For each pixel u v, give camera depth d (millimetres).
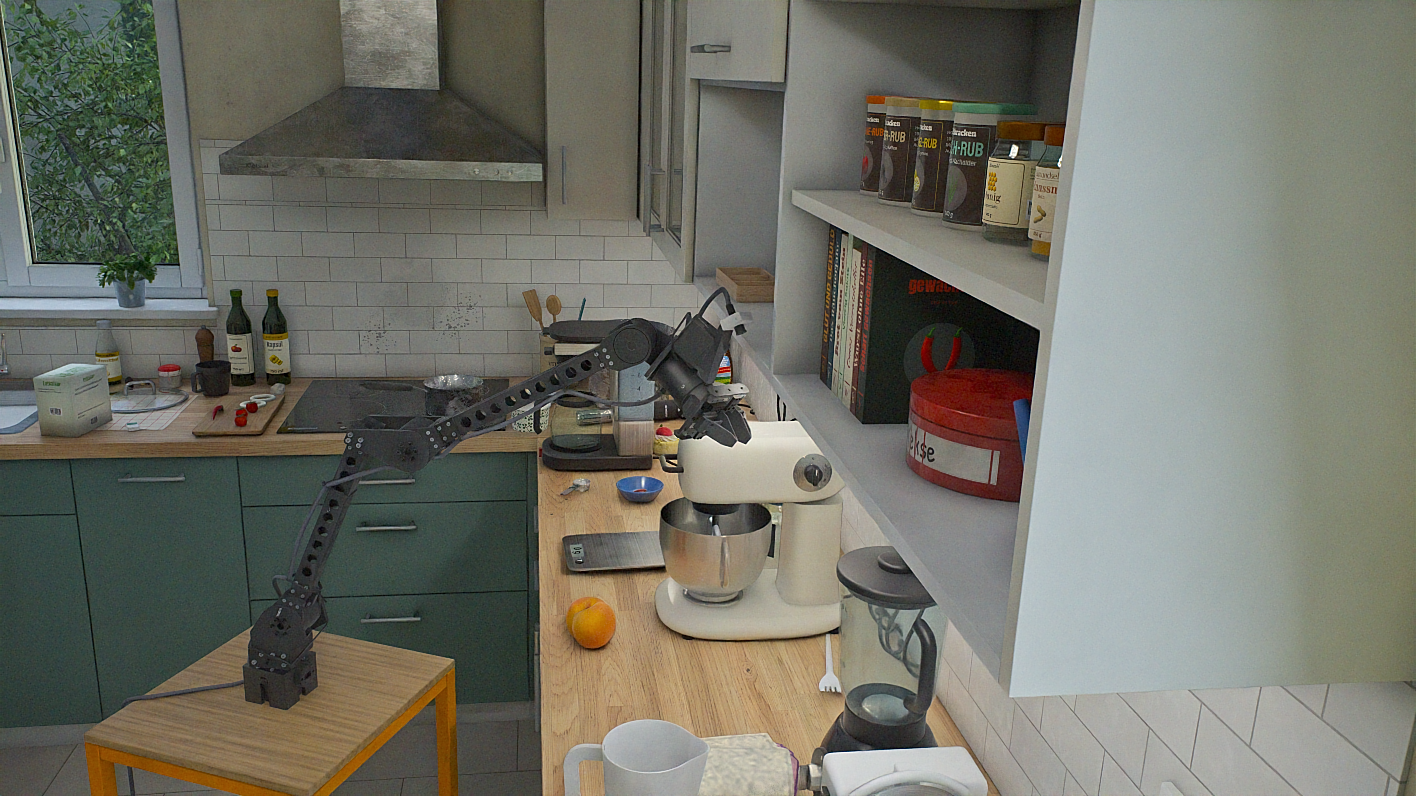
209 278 3373
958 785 1221
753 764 1543
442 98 3061
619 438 2737
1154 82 657
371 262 3420
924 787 1217
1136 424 718
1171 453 728
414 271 3446
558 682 1802
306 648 1904
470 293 3489
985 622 830
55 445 2830
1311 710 933
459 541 3086
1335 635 786
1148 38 649
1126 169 669
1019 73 1437
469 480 3040
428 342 3513
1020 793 1492
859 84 1413
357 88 3047
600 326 2768
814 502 1979
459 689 3211
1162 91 659
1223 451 732
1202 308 702
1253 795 1010
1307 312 713
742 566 1938
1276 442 736
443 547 3084
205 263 3359
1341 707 899
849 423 1300
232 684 1957
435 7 3026
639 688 1792
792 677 1840
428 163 2902
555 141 3072
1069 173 669
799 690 1802
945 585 888
